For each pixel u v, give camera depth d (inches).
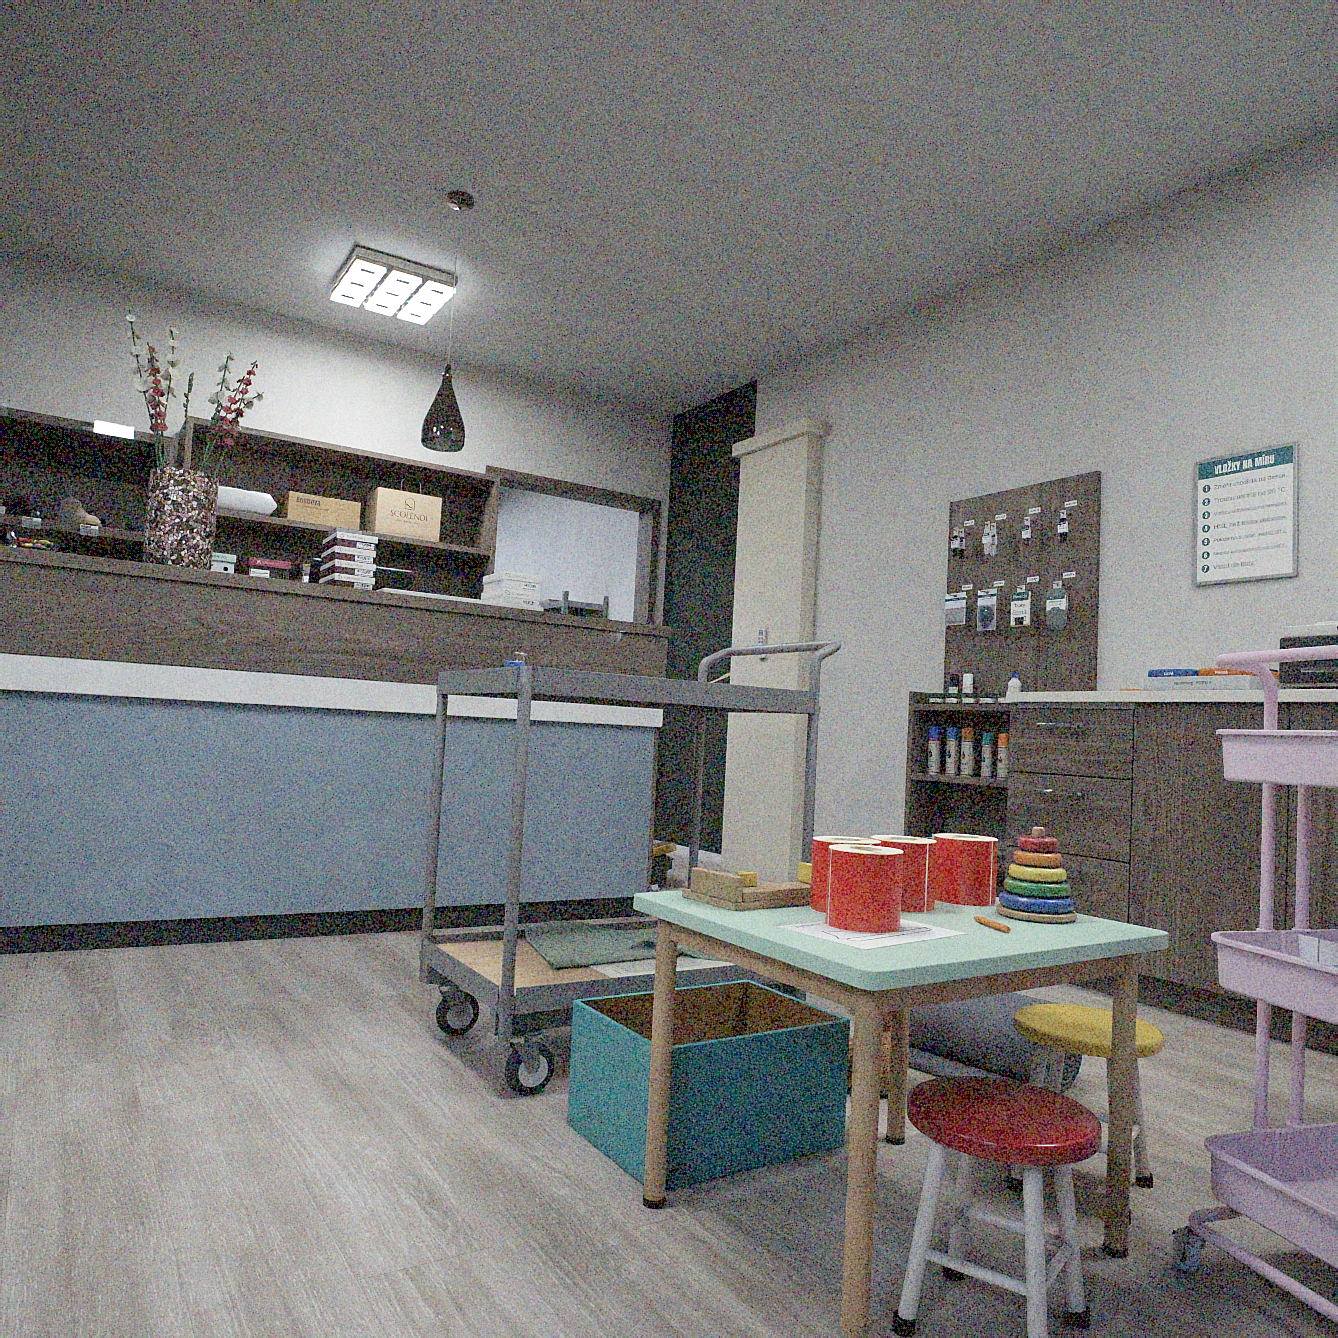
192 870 113.18
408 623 126.74
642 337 193.07
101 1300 44.14
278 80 118.79
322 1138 63.24
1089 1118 45.71
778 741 191.16
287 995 95.19
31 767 104.69
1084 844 114.62
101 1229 50.27
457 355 207.45
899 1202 58.60
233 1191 55.38
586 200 143.52
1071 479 142.69
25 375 167.11
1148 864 107.73
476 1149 63.01
